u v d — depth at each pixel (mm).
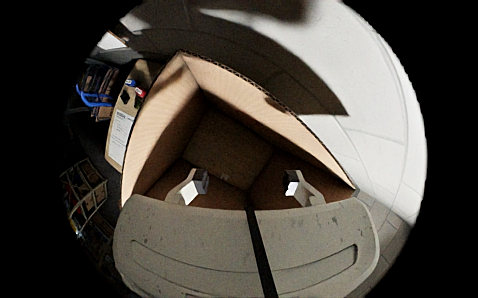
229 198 443
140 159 133
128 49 189
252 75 277
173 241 50
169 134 213
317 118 300
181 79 127
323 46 78
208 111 482
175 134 256
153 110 110
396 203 167
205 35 151
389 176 164
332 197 212
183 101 186
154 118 123
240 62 233
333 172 194
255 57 189
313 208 68
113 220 1375
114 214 1354
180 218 63
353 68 73
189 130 387
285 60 156
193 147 508
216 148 526
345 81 108
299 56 127
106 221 1262
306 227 58
